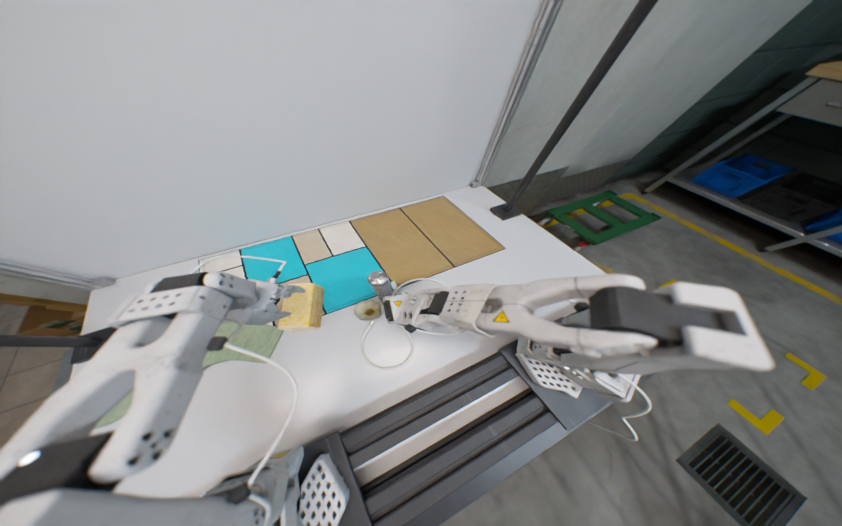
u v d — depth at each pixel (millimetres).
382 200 521
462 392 284
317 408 297
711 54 877
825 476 755
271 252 457
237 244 460
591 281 129
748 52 961
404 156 431
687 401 882
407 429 255
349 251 462
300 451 214
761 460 778
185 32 202
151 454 97
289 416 154
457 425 288
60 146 234
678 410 863
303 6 216
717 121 1527
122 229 337
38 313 949
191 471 258
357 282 417
